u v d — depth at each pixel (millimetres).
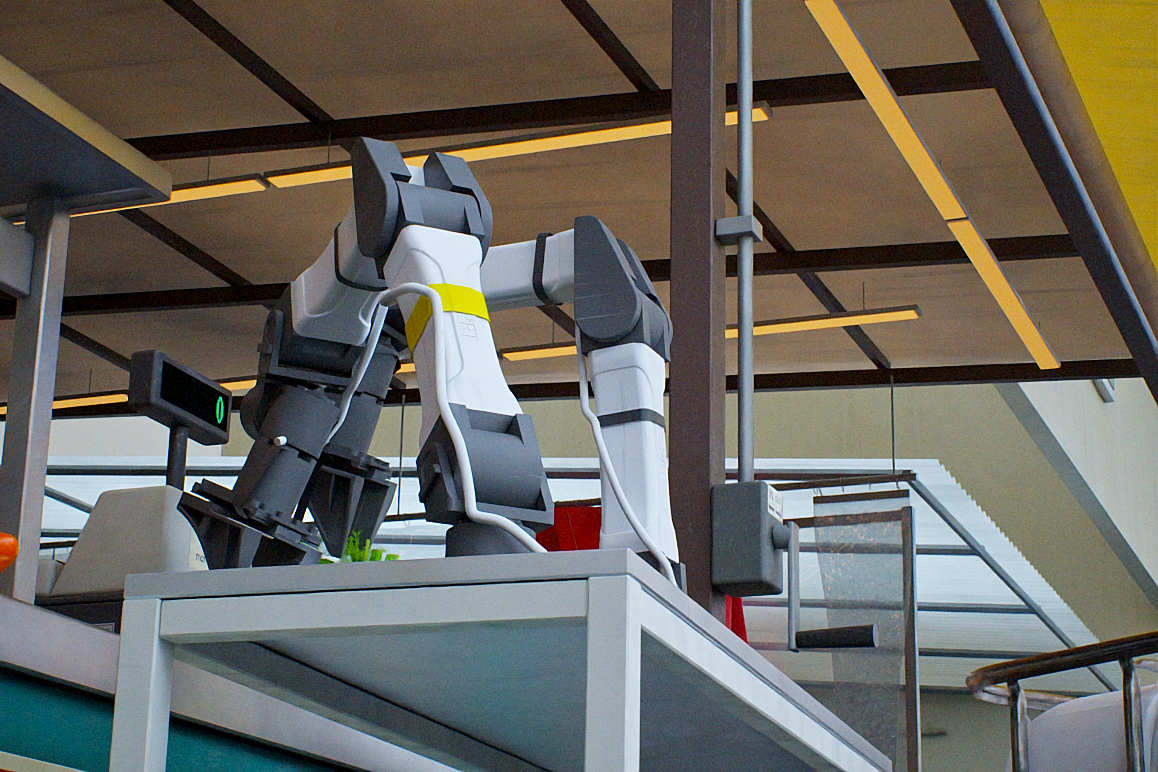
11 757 1532
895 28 4737
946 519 7368
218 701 1763
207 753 1779
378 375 2166
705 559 2387
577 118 5108
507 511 1561
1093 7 4278
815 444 11713
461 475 1551
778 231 5928
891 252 5884
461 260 1724
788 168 5523
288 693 1574
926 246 5853
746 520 2372
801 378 7030
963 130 5224
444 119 5231
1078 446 8309
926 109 5125
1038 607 8712
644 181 5674
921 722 11093
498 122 5175
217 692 1763
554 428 12294
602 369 2051
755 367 7136
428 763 2103
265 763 1862
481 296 1705
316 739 1905
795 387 7029
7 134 1686
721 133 2562
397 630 1352
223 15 4911
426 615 1338
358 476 2179
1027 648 9895
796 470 7116
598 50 4947
